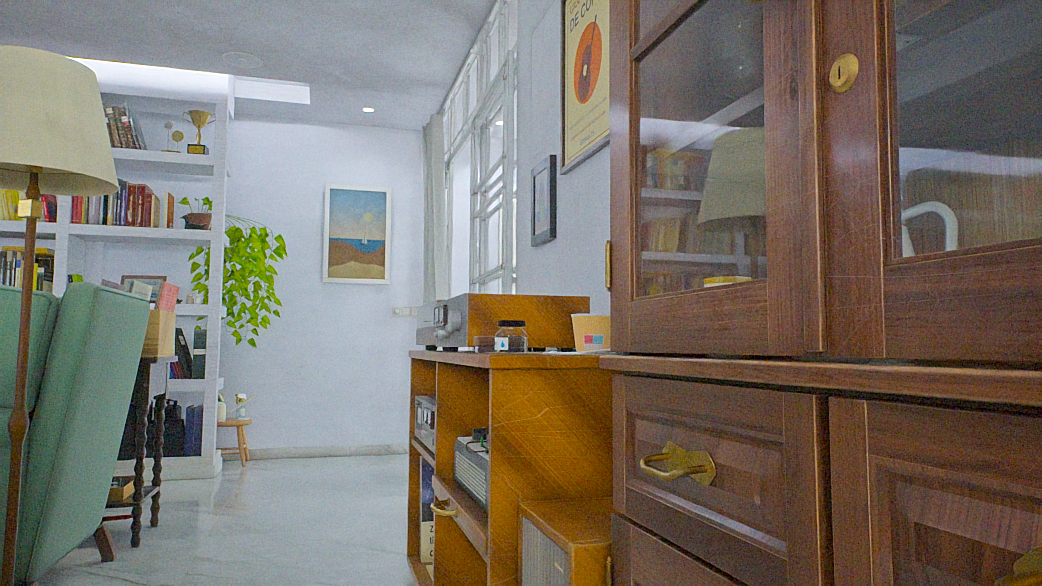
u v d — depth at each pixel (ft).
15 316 6.671
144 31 12.515
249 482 13.677
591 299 6.514
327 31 12.410
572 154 7.067
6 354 6.634
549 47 7.985
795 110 1.812
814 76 1.713
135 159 14.185
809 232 1.709
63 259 13.714
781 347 1.839
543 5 8.258
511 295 4.908
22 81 5.942
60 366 6.803
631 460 2.746
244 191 16.804
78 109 6.193
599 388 4.056
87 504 7.835
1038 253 1.193
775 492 1.879
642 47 2.725
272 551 9.126
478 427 5.922
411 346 17.599
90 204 13.967
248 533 9.992
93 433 7.504
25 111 5.888
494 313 4.866
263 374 16.622
